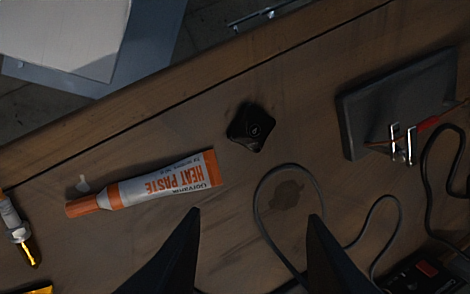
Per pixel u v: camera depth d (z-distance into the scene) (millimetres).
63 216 218
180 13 983
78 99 964
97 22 222
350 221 342
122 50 954
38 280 226
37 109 929
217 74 227
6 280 217
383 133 294
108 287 251
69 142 203
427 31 293
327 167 301
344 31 257
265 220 293
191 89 223
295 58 247
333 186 313
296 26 238
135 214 239
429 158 361
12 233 193
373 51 276
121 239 241
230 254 290
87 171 214
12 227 195
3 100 887
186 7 996
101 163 216
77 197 217
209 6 1023
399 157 244
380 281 409
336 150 298
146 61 993
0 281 216
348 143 284
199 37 1045
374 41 272
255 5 1082
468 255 439
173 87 218
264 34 231
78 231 226
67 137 202
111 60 234
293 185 290
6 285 218
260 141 248
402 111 294
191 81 221
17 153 193
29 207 207
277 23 232
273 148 268
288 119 264
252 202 279
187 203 254
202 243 273
